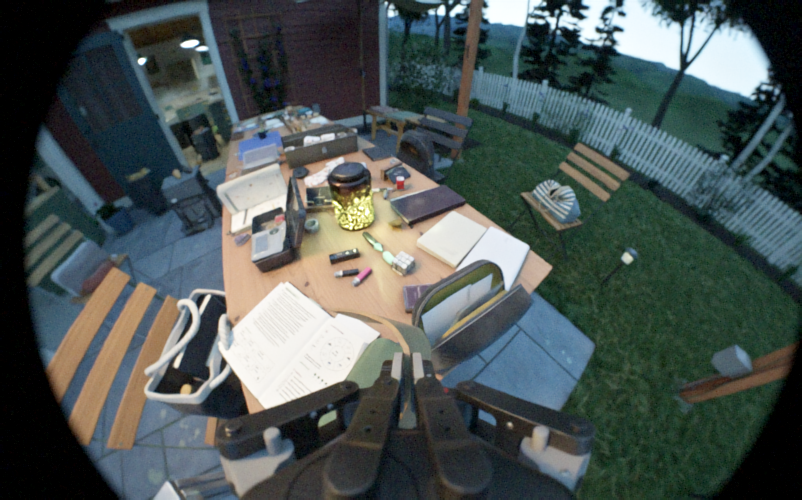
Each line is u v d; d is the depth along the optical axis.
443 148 2.853
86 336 0.212
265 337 0.353
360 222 0.575
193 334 0.325
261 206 0.647
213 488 0.198
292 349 0.345
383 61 3.008
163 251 1.345
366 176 0.515
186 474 0.456
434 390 0.083
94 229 1.217
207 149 2.627
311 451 0.057
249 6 1.498
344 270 0.482
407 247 0.559
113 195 1.533
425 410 0.062
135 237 1.428
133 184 1.343
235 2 1.379
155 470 0.414
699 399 0.624
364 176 0.513
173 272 1.213
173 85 2.898
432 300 0.343
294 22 1.922
